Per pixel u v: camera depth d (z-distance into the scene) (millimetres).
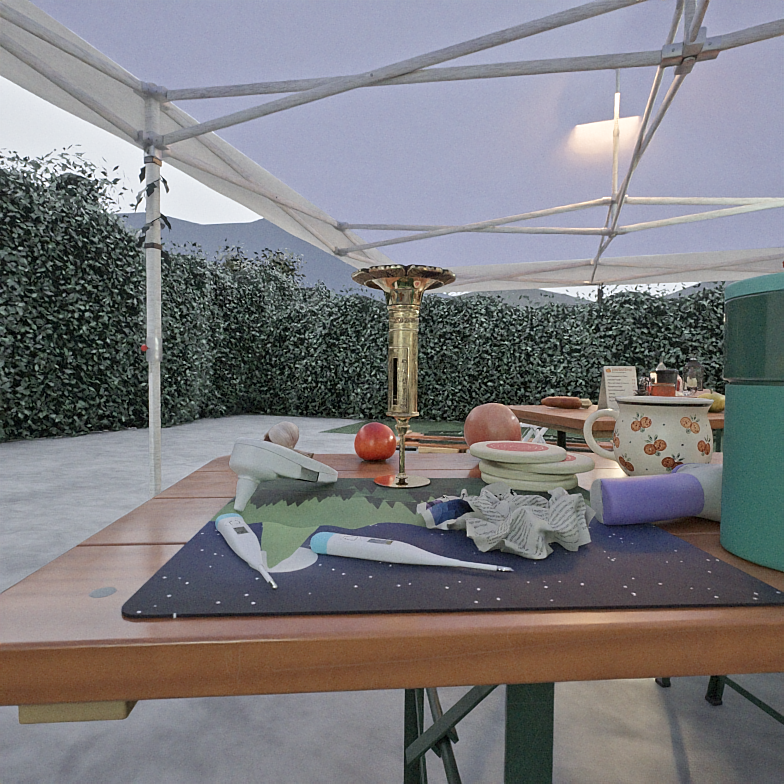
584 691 1373
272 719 1249
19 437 6169
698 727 1236
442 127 2982
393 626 228
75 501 3304
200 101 2245
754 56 2554
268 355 10009
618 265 4973
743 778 1081
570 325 8357
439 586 267
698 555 317
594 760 1127
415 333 507
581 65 1542
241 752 1140
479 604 247
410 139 2999
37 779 1059
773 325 295
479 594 258
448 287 5566
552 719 254
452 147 3255
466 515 375
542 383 8235
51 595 256
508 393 8625
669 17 2528
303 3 1881
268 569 288
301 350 9623
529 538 314
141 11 1735
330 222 3683
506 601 250
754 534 307
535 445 540
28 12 1616
